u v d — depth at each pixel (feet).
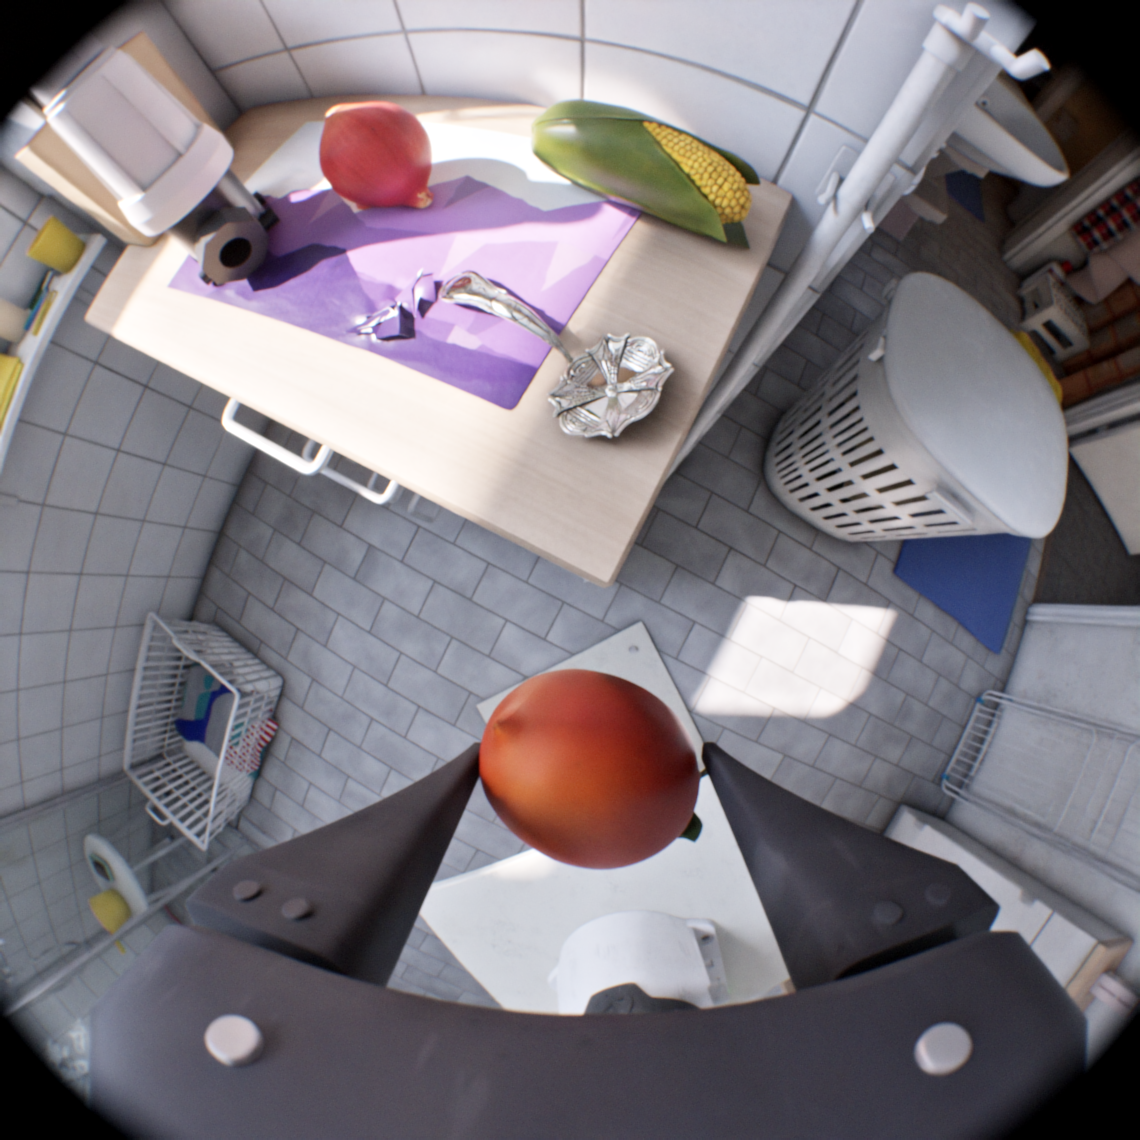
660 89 0.589
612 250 0.713
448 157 0.731
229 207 0.585
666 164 0.550
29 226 0.618
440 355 0.712
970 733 3.347
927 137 0.384
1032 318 3.204
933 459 1.597
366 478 3.548
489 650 3.482
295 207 0.737
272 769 3.486
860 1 0.193
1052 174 0.812
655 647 3.457
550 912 1.161
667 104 0.625
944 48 0.171
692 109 0.614
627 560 3.482
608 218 0.716
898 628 3.411
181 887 2.321
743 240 0.694
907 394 1.521
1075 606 2.699
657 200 0.624
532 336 0.709
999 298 3.488
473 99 0.743
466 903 1.167
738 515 3.475
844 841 0.195
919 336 1.511
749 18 0.334
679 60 0.497
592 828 0.297
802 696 3.415
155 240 0.749
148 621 2.730
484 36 0.531
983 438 1.487
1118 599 3.308
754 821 0.244
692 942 1.041
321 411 0.716
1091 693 2.163
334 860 0.189
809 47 0.343
